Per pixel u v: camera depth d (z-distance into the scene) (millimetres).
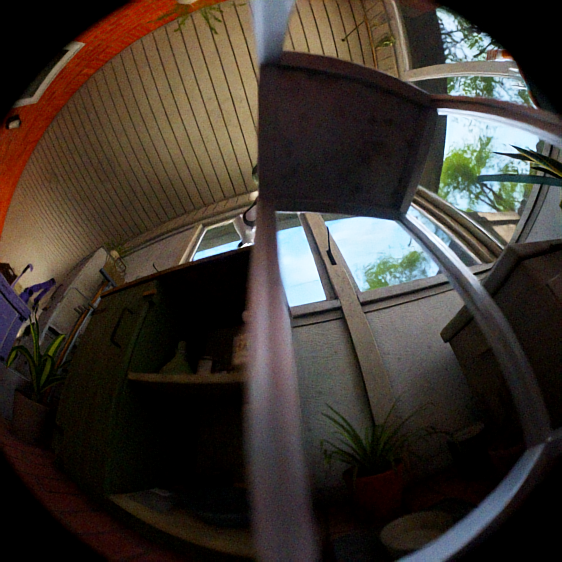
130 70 602
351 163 376
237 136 1563
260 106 246
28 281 2219
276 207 424
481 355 331
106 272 1016
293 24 560
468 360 385
